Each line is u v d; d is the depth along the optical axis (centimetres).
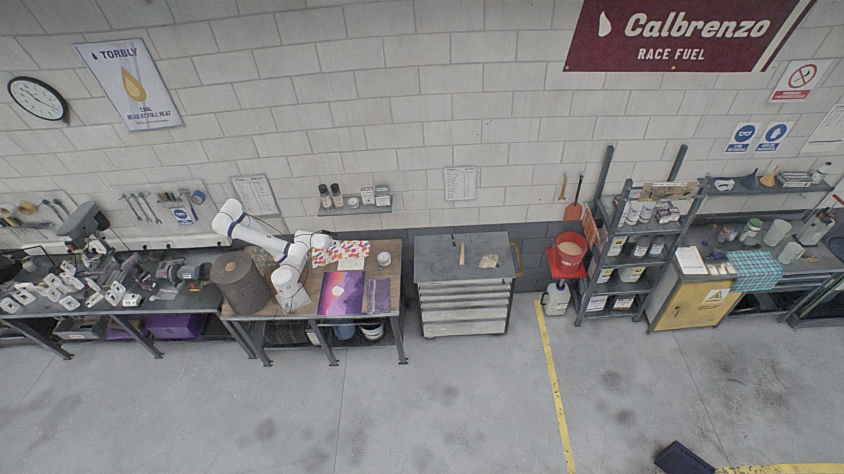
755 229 331.2
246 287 288.9
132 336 350.3
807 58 244.9
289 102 263.1
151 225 335.3
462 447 317.9
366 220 341.8
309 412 342.0
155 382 362.7
